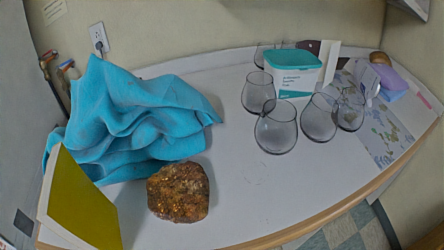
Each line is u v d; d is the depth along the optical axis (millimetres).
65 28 425
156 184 272
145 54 598
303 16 606
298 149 357
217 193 306
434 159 382
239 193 302
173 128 338
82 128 244
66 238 122
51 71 495
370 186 257
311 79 437
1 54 185
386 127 357
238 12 571
